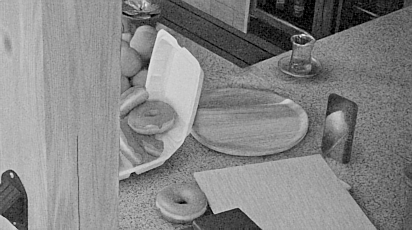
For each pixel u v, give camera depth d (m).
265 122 2.277
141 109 2.139
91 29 1.307
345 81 2.473
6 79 1.360
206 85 2.444
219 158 2.164
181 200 2.009
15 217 1.433
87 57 1.324
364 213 2.000
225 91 2.386
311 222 1.923
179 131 2.122
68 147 1.373
